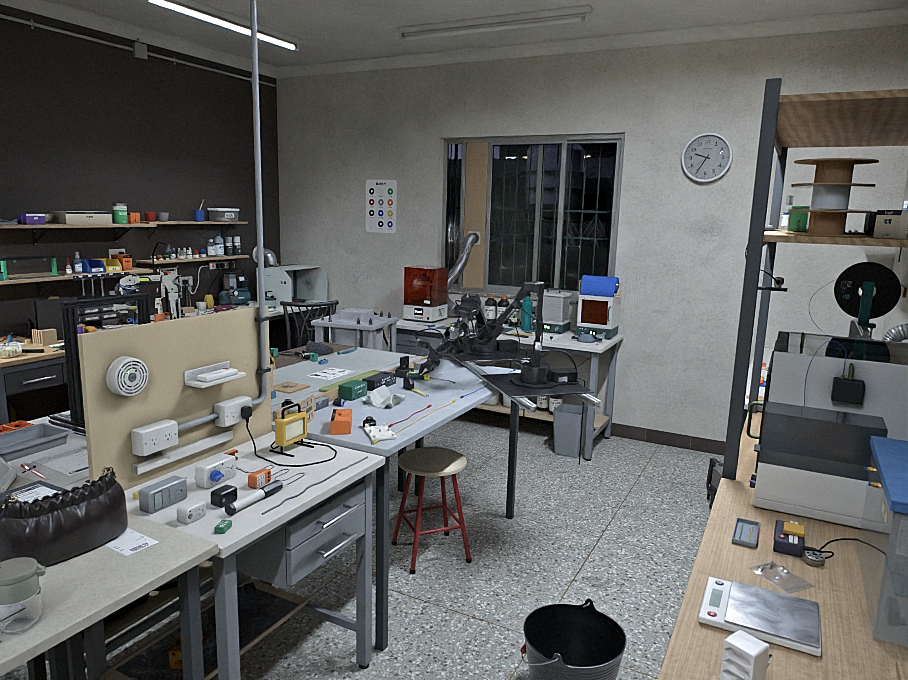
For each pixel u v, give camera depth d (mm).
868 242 1592
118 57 4350
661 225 4376
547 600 2716
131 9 3995
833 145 2525
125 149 4468
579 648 2302
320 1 3740
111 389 1784
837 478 1530
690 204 4273
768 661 995
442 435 4676
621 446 4551
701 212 4250
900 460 1260
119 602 1327
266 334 2301
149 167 4646
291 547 1841
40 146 3974
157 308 4390
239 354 2198
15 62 3798
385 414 2557
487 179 4924
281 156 5739
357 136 5351
